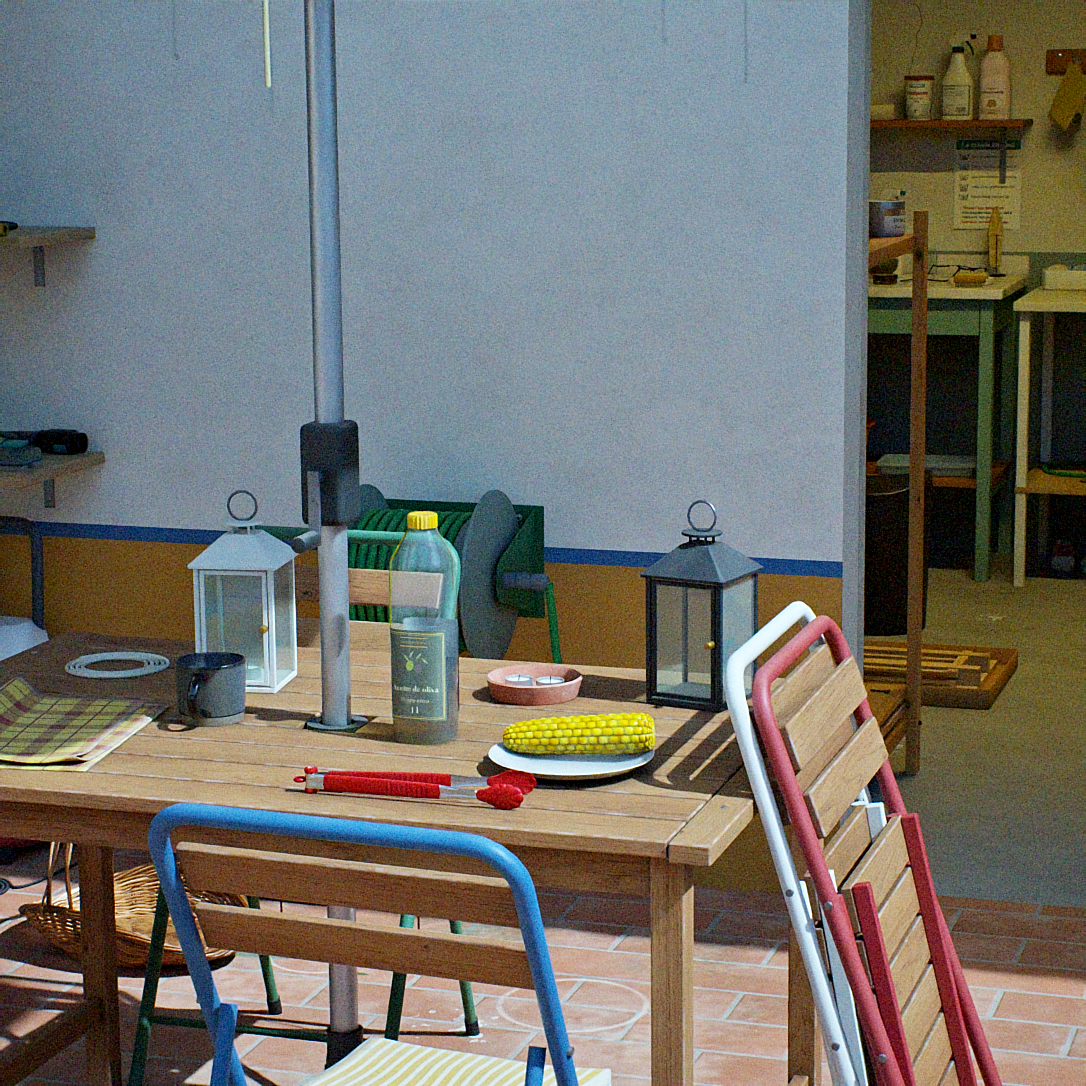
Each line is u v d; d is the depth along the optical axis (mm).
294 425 5269
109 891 4010
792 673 3268
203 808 2671
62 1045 3913
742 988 4608
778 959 4753
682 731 3387
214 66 5189
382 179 5121
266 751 3312
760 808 3077
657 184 4953
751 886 5137
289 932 2747
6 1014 4523
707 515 5035
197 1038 4402
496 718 3463
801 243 4887
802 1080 3668
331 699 3433
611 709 3504
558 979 4662
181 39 5201
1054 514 8496
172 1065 4286
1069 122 8108
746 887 5141
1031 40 8262
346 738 3370
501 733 3387
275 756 3288
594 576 5127
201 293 5282
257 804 3079
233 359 5286
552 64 4976
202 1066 4281
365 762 3255
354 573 4171
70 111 5302
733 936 4878
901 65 8400
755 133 4878
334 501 3366
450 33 5027
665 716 3464
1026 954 4767
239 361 5282
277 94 5158
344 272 5179
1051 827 5537
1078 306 7770
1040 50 8259
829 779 3161
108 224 5320
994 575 8169
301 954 2761
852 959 3074
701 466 5022
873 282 8101
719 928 4923
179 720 3470
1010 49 8286
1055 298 7911
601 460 5082
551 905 5065
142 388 5360
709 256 4946
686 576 3468
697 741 3338
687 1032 3003
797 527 4984
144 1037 4086
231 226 5237
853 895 3118
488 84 5021
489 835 2985
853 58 4847
